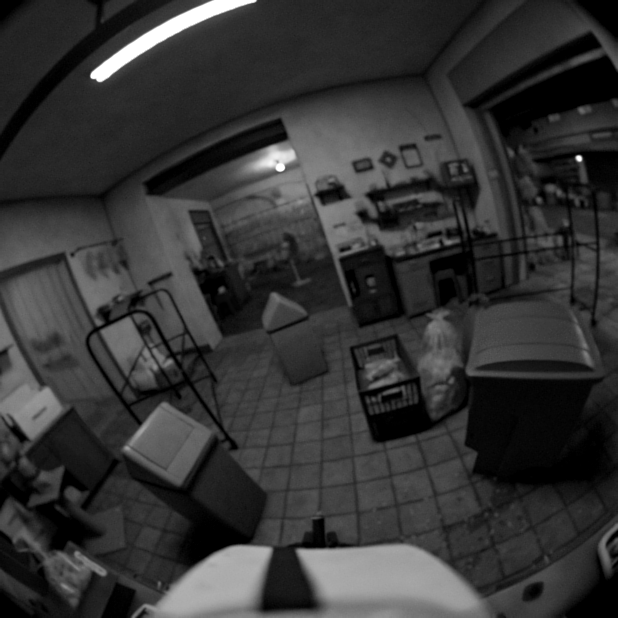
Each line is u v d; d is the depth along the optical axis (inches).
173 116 77.19
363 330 113.66
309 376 90.60
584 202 177.12
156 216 124.75
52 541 24.20
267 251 303.69
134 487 55.26
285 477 52.79
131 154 91.68
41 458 38.71
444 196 106.45
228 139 107.63
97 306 105.67
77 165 72.37
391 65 73.59
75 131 51.19
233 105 87.18
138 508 46.93
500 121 107.88
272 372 104.35
